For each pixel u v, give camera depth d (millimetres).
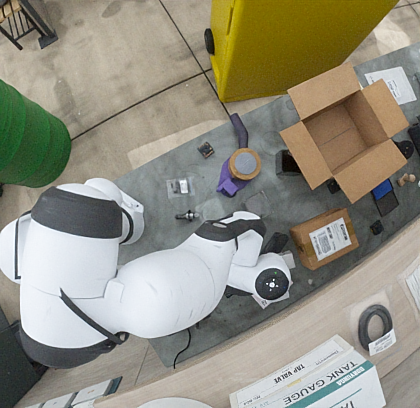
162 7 1913
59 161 1682
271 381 372
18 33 1691
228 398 386
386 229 958
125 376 937
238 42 1150
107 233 253
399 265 417
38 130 1365
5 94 1059
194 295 288
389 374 400
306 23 1057
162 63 1878
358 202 958
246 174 886
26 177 1459
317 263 833
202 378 387
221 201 930
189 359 879
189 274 297
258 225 551
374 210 960
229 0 1038
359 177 796
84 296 235
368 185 786
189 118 1860
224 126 948
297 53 1325
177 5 1921
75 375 1131
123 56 1867
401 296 414
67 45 1850
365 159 812
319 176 792
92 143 1811
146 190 918
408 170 981
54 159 1615
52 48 1842
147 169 923
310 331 401
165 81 1869
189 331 889
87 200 242
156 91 1861
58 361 225
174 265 292
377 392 291
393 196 966
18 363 1161
